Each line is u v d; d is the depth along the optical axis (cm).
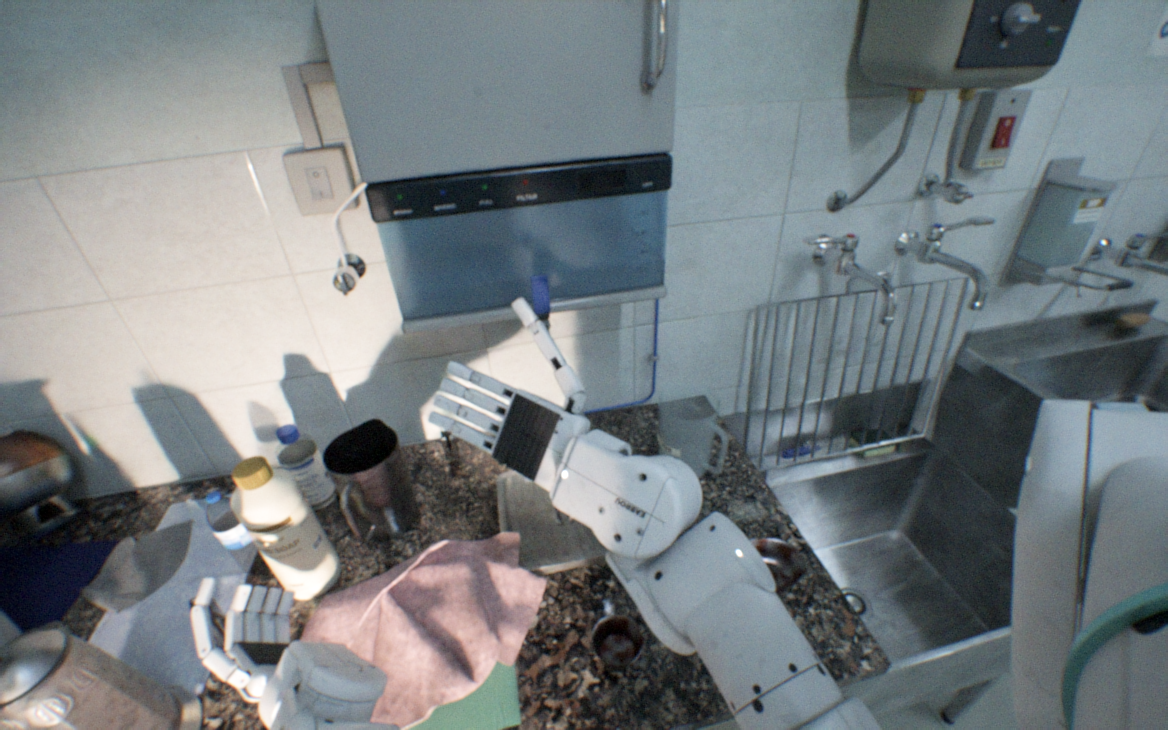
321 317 85.8
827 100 82.9
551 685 62.7
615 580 75.0
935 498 127.5
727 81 78.7
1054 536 14.8
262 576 78.2
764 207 91.5
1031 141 95.0
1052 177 99.7
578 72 53.7
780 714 31.4
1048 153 97.2
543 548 78.1
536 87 53.7
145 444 91.9
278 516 65.1
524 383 102.1
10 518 77.8
